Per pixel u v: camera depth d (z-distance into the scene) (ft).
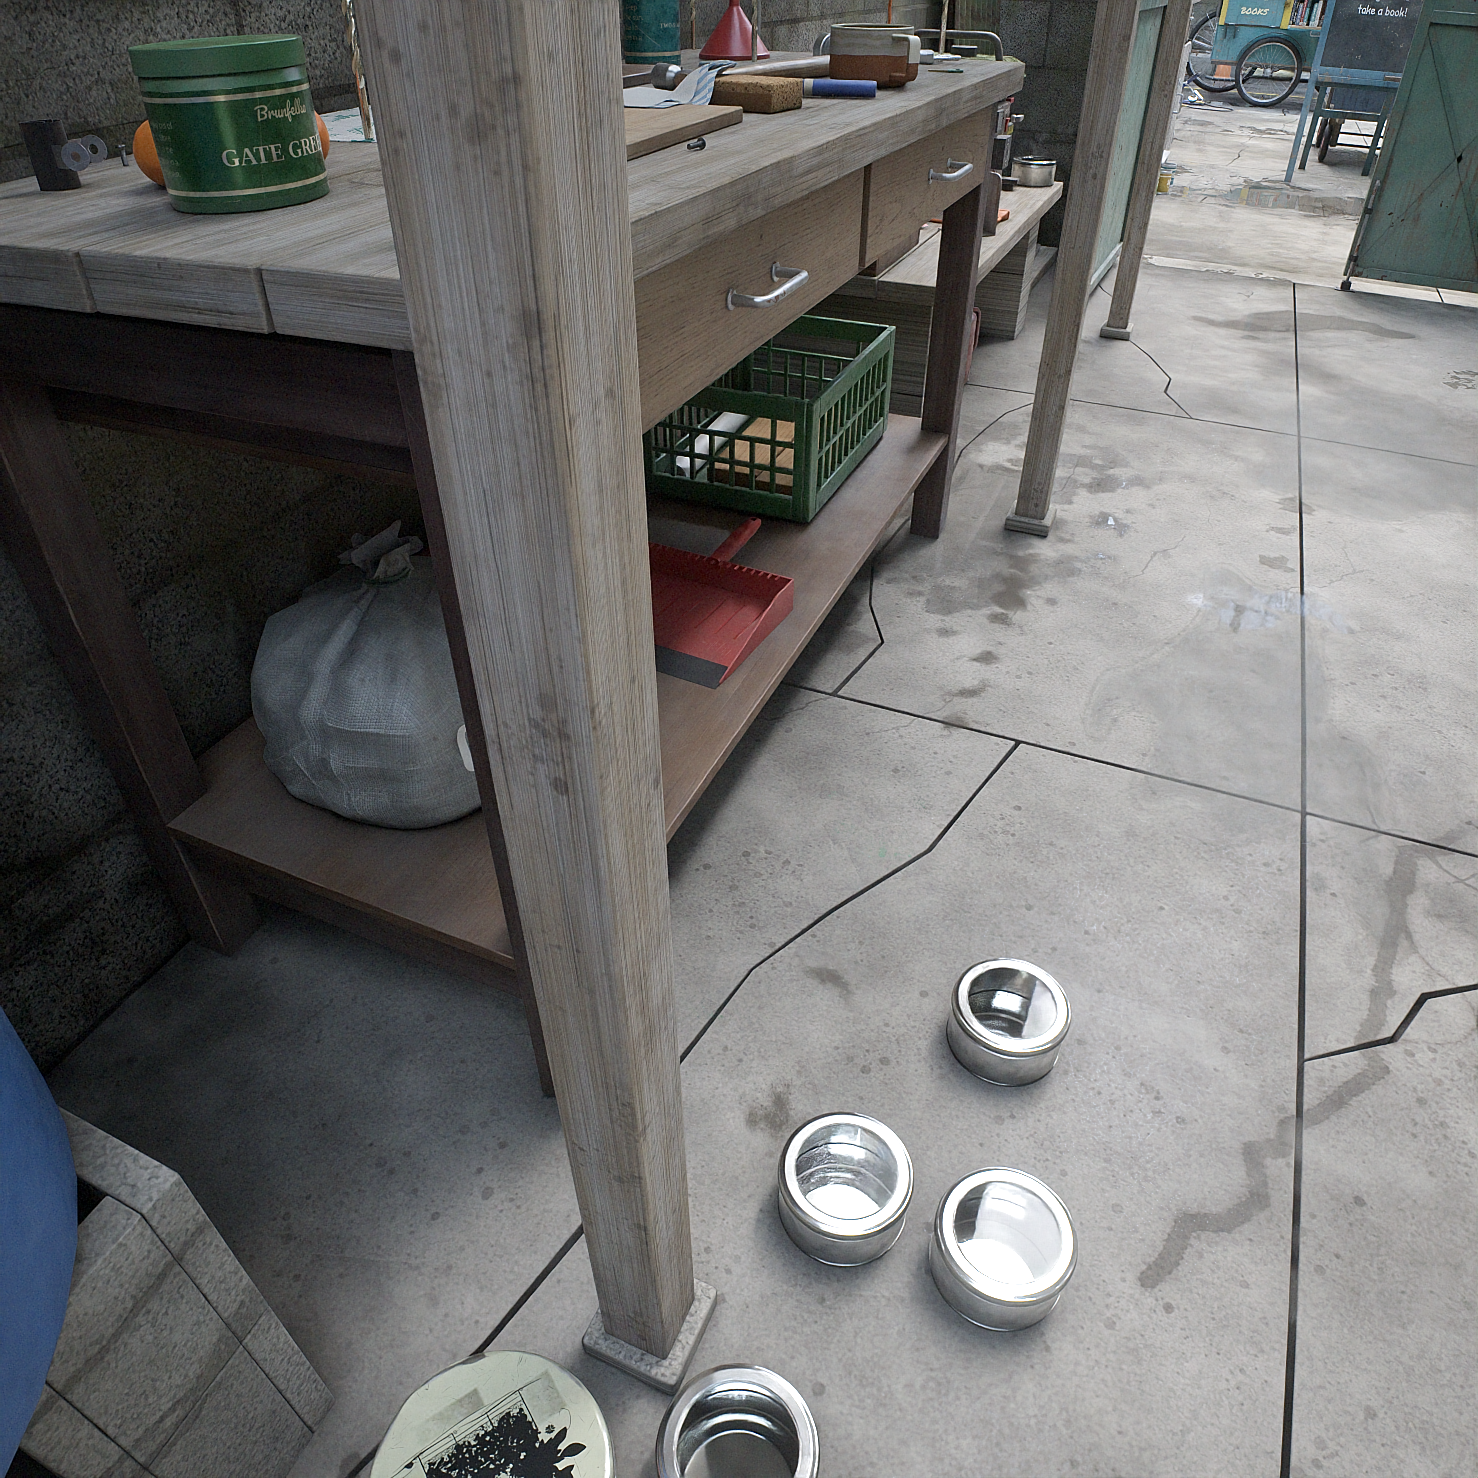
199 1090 3.531
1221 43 26.447
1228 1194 3.228
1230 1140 3.378
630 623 1.441
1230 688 5.422
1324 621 5.957
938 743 5.058
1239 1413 2.722
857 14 8.124
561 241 1.060
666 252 2.297
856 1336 2.907
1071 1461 2.643
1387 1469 2.596
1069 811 4.667
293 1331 2.905
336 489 4.233
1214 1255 3.074
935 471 6.477
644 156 2.762
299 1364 2.547
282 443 2.528
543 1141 3.395
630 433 1.303
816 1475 2.461
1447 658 5.654
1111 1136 3.398
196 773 3.626
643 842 1.687
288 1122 3.440
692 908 4.213
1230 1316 2.929
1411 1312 2.918
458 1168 3.317
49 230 2.172
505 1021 3.774
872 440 6.019
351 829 3.542
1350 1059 3.616
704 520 5.378
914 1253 3.097
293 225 2.128
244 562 3.881
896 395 7.141
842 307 6.937
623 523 1.347
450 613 2.341
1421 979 3.893
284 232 2.076
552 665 1.374
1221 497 7.271
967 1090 3.544
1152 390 8.989
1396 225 11.308
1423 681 5.476
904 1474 2.627
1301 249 13.423
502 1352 2.557
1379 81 16.190
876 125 3.371
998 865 4.401
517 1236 3.140
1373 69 16.405
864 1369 2.836
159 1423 2.099
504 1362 2.537
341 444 2.449
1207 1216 3.172
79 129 2.870
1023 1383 2.800
